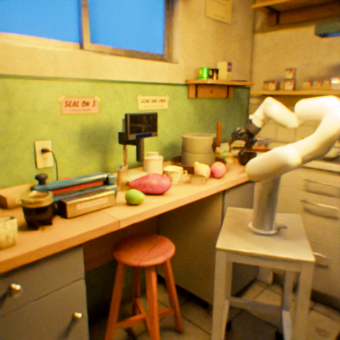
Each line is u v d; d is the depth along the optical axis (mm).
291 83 2174
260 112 1418
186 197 1285
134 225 1809
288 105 2351
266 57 2423
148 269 1368
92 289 1696
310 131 2278
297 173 1823
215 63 2161
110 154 1630
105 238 1665
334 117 999
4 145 1238
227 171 1709
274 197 1212
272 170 1090
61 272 945
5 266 781
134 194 1145
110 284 1788
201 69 1914
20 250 822
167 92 1862
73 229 953
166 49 1888
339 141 1066
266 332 1671
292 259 1061
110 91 1563
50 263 913
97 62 1482
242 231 1259
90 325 1709
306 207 1820
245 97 2531
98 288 1727
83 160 1517
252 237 1206
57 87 1358
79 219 1030
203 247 1742
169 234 1923
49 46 1361
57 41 1427
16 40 1300
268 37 2386
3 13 1258
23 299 869
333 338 1634
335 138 1001
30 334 904
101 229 986
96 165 1577
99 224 992
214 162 1722
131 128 1355
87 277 1657
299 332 1116
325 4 2067
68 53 1369
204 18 1995
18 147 1279
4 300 830
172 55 1918
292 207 1880
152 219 1914
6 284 827
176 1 1827
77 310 1015
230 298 1627
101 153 1587
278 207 1944
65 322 988
